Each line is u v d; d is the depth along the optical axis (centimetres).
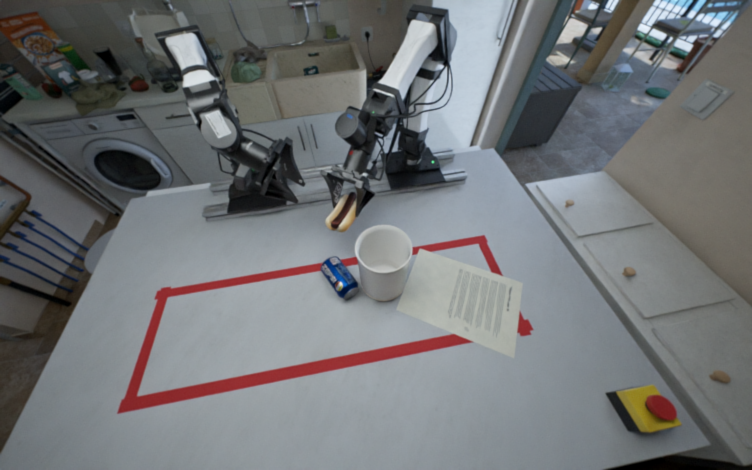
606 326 63.7
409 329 65.1
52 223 175.1
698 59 304.5
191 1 159.7
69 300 173.4
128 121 155.5
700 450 64.6
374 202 90.6
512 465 49.6
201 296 72.5
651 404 48.0
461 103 184.1
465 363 60.1
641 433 51.6
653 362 71.8
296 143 185.8
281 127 174.2
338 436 53.2
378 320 66.7
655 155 94.1
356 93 164.2
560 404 54.9
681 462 102.9
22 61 168.0
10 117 139.9
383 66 209.8
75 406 58.2
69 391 59.9
